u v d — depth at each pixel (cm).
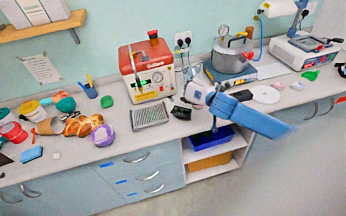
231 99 55.0
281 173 9.6
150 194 132.2
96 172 92.8
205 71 112.4
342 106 106.1
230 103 55.4
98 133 85.5
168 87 97.4
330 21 117.0
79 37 97.9
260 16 114.8
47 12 74.9
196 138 123.3
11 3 70.0
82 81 117.1
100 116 92.1
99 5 89.6
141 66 84.1
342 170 8.2
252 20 115.4
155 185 122.6
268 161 11.5
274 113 93.2
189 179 140.1
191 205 140.1
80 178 92.7
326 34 121.5
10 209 98.1
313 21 127.3
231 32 117.9
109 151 81.6
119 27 99.2
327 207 7.2
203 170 143.7
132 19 97.9
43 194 95.2
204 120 87.1
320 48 95.1
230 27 115.2
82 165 84.8
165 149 92.6
